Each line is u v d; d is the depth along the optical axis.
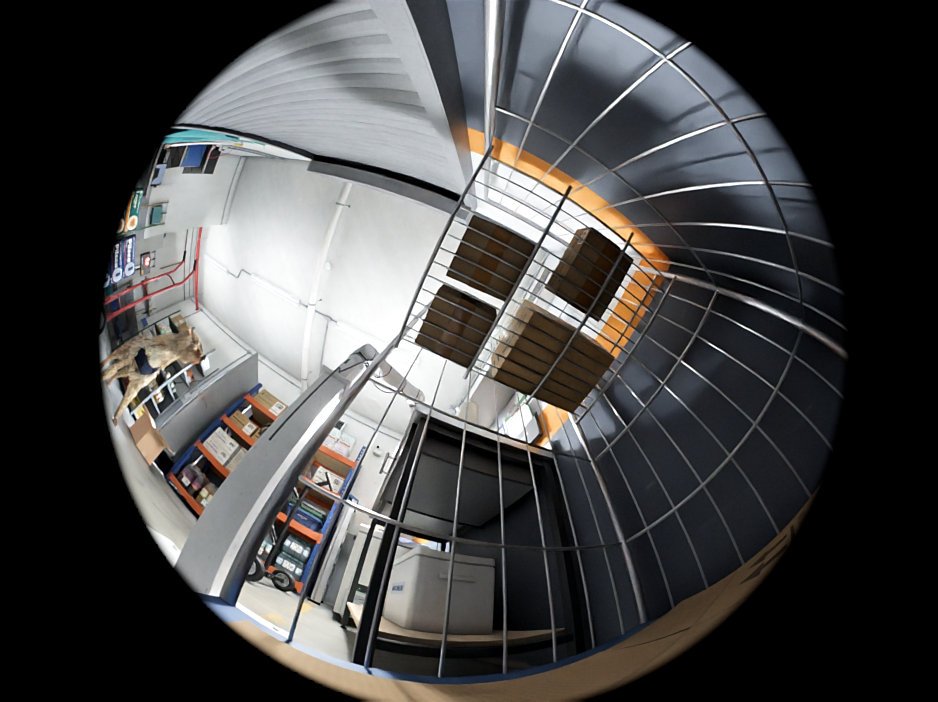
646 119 0.168
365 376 0.483
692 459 0.330
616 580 0.288
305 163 1.859
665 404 0.489
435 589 0.395
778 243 0.114
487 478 0.713
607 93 0.162
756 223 0.145
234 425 1.530
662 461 0.412
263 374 2.810
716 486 0.230
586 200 0.656
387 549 0.328
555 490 0.687
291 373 3.168
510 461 0.778
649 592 0.187
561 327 0.622
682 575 0.155
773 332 0.199
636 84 0.082
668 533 0.270
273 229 2.214
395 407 3.284
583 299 0.593
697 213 0.292
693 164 0.182
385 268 2.486
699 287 0.473
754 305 0.241
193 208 1.125
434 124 0.408
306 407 0.594
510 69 0.195
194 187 0.914
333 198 2.115
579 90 0.188
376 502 1.050
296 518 1.334
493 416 1.663
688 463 0.306
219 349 2.435
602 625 0.192
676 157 0.201
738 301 0.320
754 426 0.183
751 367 0.253
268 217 2.129
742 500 0.147
